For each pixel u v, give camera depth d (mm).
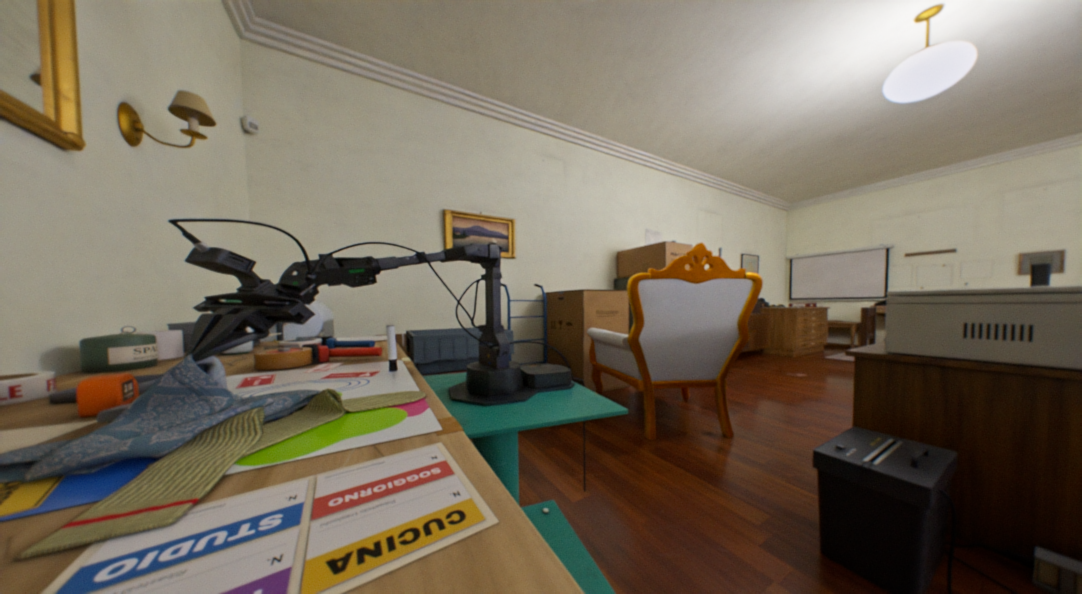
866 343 2197
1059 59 2043
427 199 2264
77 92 693
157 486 233
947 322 882
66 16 676
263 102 1794
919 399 935
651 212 3470
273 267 1838
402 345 2129
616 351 1803
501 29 1785
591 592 717
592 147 2977
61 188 687
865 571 752
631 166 3293
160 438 273
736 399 2165
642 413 1905
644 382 1592
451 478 245
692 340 1545
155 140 912
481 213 2474
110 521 196
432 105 2263
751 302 1510
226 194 1503
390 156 2134
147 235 951
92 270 757
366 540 181
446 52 1945
